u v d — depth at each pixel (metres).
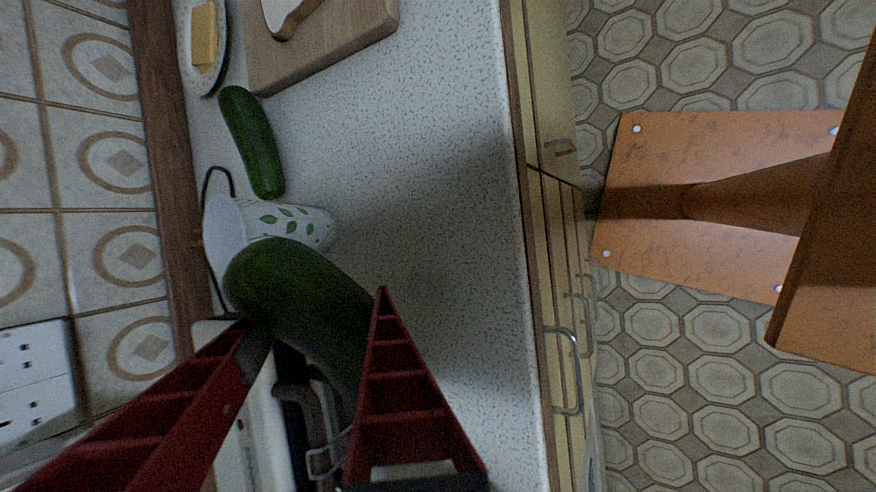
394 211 0.299
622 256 0.943
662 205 0.879
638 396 0.964
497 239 0.243
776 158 0.748
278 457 0.303
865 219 0.147
